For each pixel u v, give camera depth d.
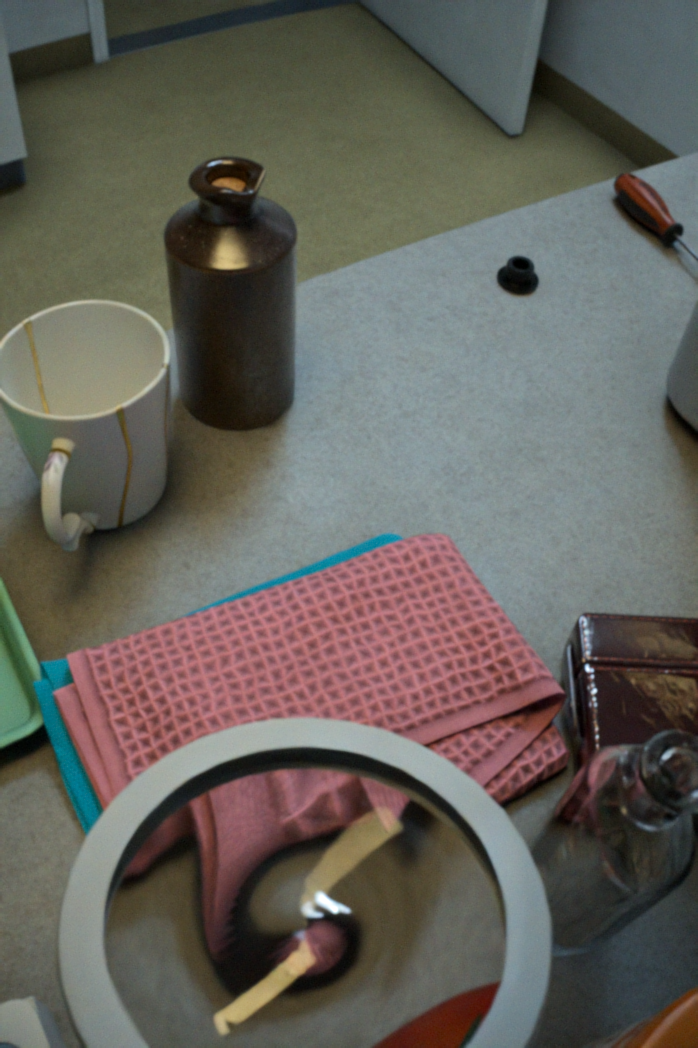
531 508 0.532
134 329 0.482
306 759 0.248
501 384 0.591
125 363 0.502
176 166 2.295
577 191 0.731
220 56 2.671
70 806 0.413
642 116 2.340
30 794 0.414
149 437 0.460
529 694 0.426
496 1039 0.180
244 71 2.618
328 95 2.551
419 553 0.467
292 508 0.523
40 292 1.981
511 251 0.676
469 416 0.572
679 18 2.095
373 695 0.424
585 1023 0.366
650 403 0.589
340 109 2.506
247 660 0.430
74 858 0.398
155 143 2.358
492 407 0.578
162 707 0.416
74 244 2.087
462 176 2.333
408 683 0.429
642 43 2.229
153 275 2.030
